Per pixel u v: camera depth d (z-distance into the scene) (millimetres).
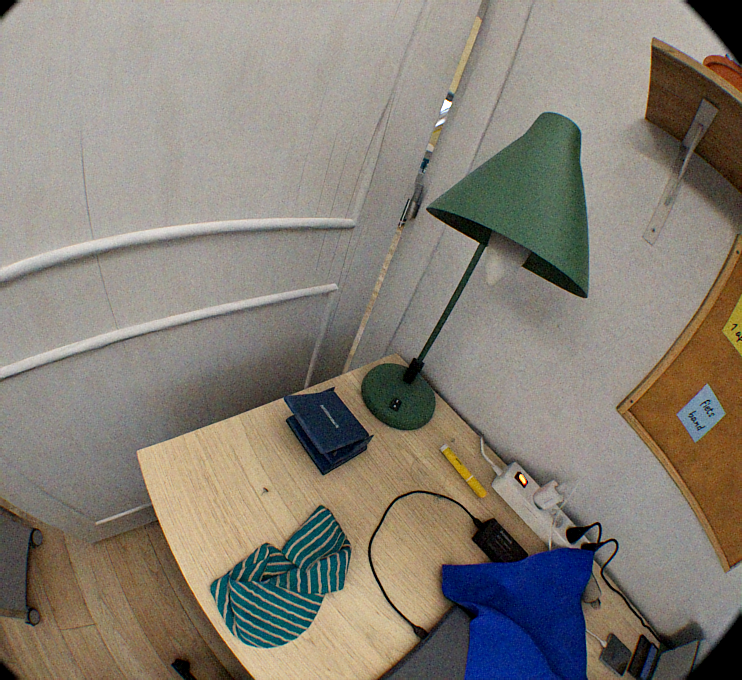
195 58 158
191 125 214
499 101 334
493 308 480
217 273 372
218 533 276
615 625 176
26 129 82
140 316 324
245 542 279
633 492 289
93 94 116
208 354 459
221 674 377
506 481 407
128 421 412
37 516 310
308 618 222
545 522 349
